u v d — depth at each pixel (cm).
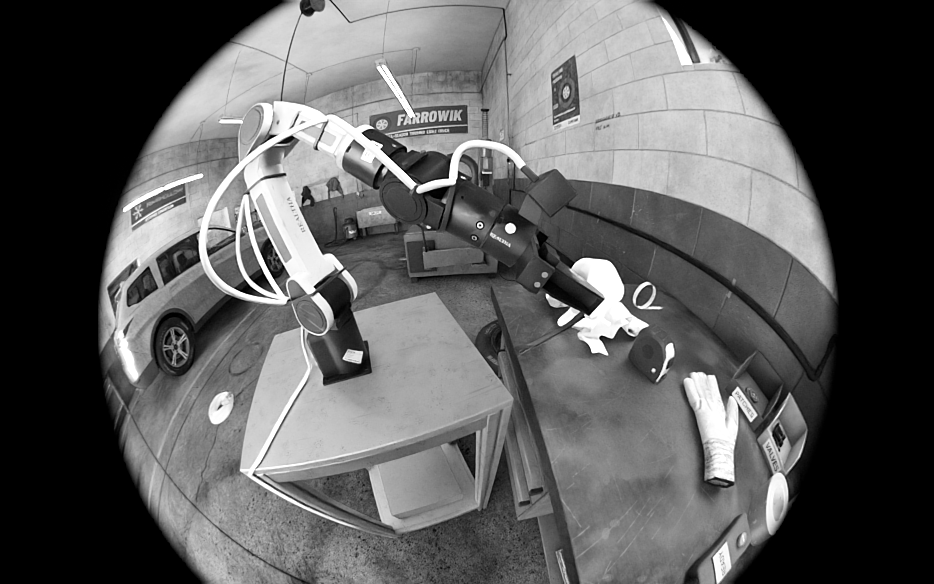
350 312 32.8
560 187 13.8
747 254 28.5
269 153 16.3
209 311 176.6
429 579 51.8
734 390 24.0
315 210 485.4
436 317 48.2
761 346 25.6
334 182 442.0
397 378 34.2
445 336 42.8
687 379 29.5
